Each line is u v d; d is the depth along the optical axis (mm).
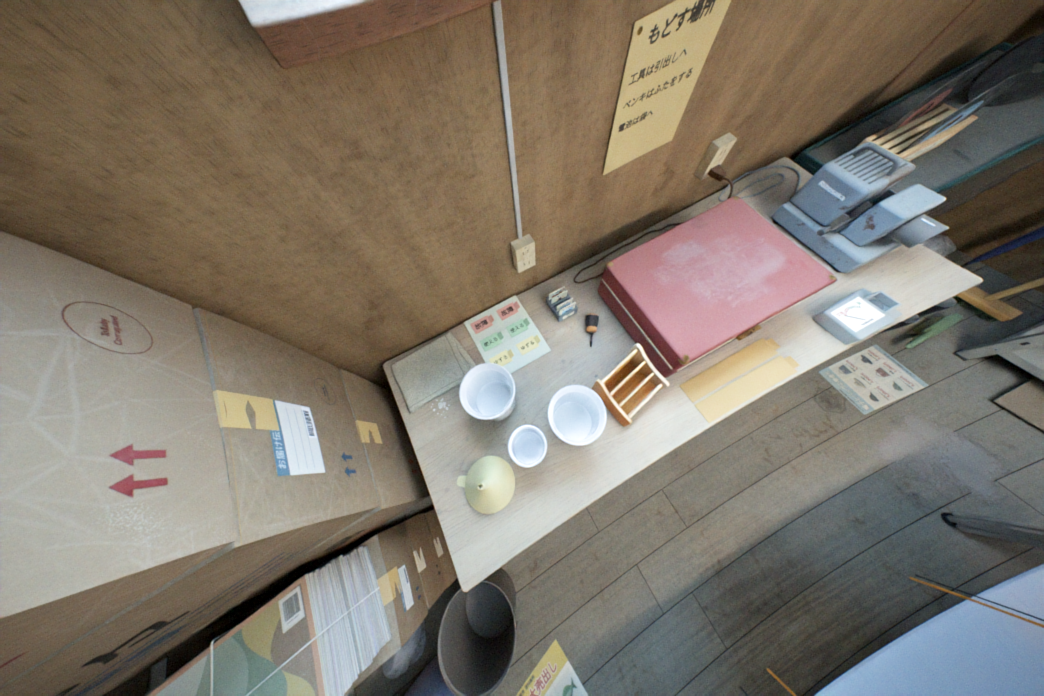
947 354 1628
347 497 550
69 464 287
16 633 265
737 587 1307
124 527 294
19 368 297
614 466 755
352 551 763
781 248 793
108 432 314
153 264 442
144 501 311
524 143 547
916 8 851
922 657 1074
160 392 367
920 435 1495
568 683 1223
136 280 450
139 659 532
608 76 532
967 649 1084
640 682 1221
